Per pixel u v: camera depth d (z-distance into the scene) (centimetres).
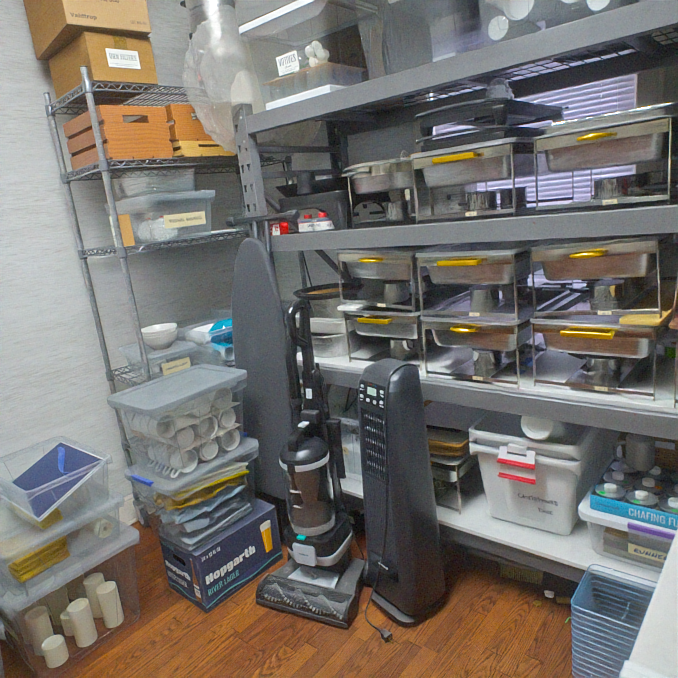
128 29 199.9
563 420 161.0
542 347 208.1
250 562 220.4
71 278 245.4
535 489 181.5
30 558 181.0
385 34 195.7
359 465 235.9
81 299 249.5
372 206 273.9
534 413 166.3
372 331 208.4
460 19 221.8
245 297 220.3
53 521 182.8
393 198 265.0
